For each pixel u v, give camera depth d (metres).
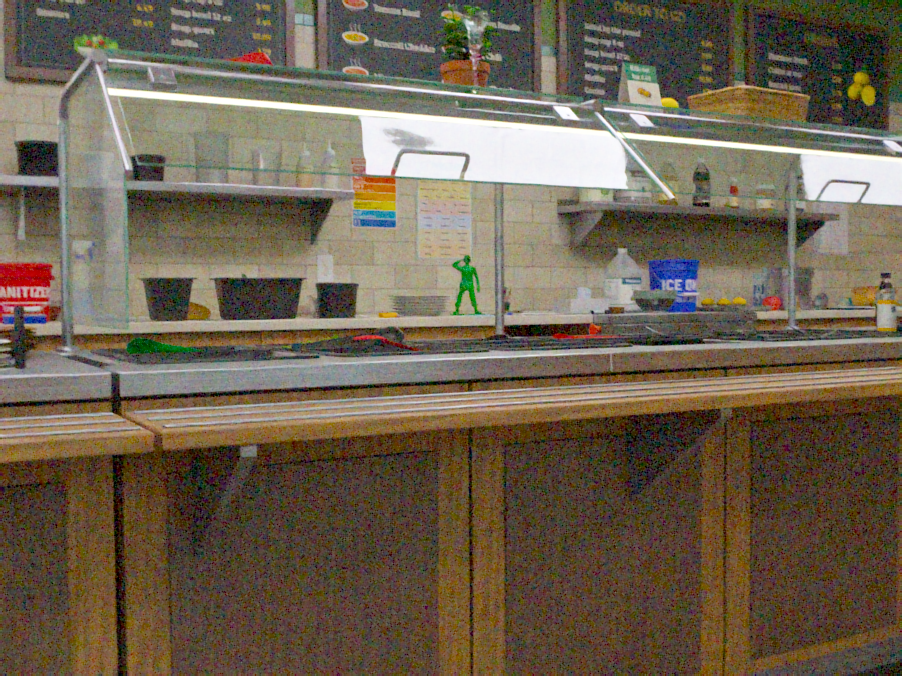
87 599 1.521
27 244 3.712
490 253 4.642
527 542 1.883
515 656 1.877
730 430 2.121
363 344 2.160
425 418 1.455
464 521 1.825
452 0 4.487
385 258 4.394
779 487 2.185
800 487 2.215
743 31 5.338
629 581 1.998
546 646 1.909
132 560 1.551
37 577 1.481
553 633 1.916
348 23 4.258
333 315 3.794
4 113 3.662
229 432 1.321
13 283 3.388
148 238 3.918
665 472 1.910
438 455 1.796
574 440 1.926
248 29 4.056
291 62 4.135
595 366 1.940
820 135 2.632
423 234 4.472
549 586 1.909
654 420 1.922
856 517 2.303
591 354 1.935
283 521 1.657
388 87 2.050
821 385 1.868
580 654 1.947
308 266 4.229
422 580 1.781
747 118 2.564
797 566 2.218
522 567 1.879
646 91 2.538
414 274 4.462
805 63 5.522
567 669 1.934
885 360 2.348
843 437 2.275
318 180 4.240
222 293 3.574
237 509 1.621
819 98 5.580
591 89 4.853
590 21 4.840
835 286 5.711
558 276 4.821
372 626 1.738
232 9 4.023
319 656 1.693
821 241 5.642
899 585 2.390
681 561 2.060
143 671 1.563
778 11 5.405
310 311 4.161
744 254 5.378
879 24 5.835
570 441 1.922
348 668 1.719
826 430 2.249
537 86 4.697
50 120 3.738
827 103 5.610
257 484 1.635
